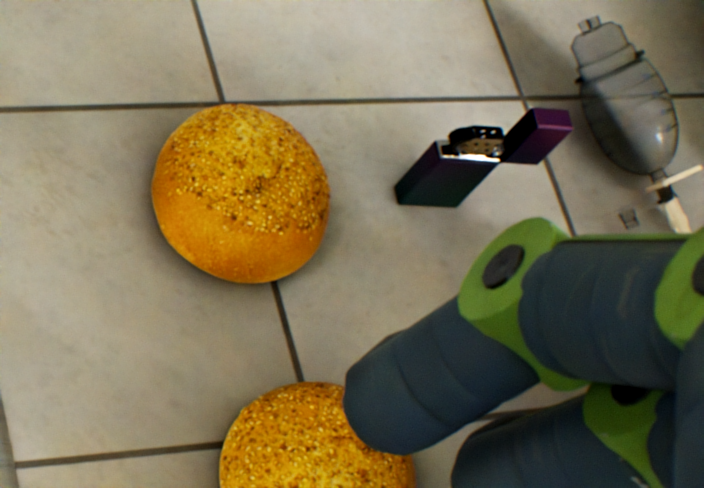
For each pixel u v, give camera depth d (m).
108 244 0.592
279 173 0.581
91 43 0.634
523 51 0.692
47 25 0.633
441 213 0.637
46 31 0.631
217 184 0.576
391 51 0.672
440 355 0.174
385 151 0.645
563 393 0.611
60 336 0.569
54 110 0.614
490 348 0.169
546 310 0.158
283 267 0.584
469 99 0.670
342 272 0.612
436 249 0.628
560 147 0.671
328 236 0.618
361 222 0.625
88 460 0.549
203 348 0.581
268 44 0.656
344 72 0.660
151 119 0.624
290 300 0.600
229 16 0.658
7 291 0.572
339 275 0.611
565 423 0.172
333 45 0.665
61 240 0.588
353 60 0.664
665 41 0.718
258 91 0.643
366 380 0.182
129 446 0.555
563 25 0.706
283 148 0.587
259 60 0.651
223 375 0.578
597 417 0.168
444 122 0.661
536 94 0.682
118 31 0.640
